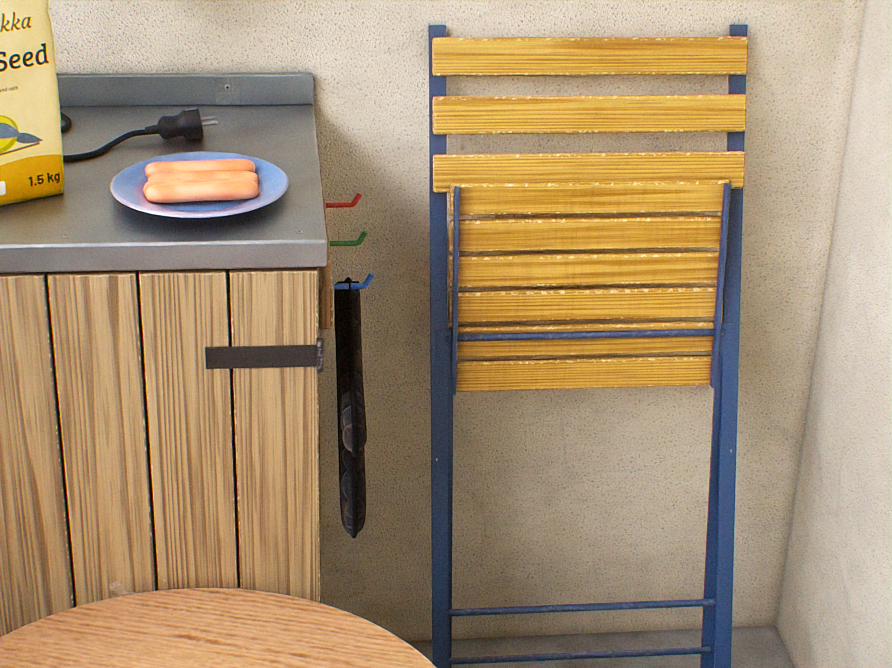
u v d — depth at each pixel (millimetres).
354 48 2070
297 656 1764
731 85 2116
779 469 2424
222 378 1757
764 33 2118
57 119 1746
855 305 2172
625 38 2072
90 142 1936
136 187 1772
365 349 2263
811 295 2299
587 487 2403
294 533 1854
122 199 1724
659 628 2533
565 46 2065
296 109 2064
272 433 1793
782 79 2149
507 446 2357
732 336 2170
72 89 2039
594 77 2121
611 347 2166
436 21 2066
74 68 2044
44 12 1694
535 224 2099
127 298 1703
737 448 2400
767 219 2238
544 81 2116
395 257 2206
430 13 2060
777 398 2369
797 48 2132
